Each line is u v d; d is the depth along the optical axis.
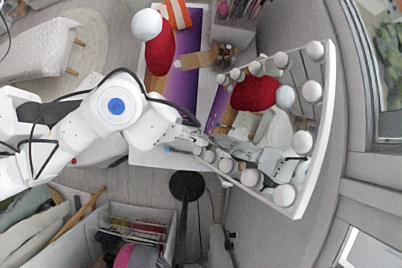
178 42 0.713
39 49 0.803
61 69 0.997
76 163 0.859
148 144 0.310
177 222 1.217
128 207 1.205
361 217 0.160
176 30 0.715
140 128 0.289
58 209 0.635
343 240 0.184
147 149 0.315
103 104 0.243
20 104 0.406
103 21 1.276
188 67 0.705
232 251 0.812
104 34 1.267
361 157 0.197
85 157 0.861
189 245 1.208
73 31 1.008
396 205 0.086
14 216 0.363
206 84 0.706
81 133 0.264
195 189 1.192
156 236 0.993
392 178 0.114
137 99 0.253
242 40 0.620
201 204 1.222
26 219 0.407
